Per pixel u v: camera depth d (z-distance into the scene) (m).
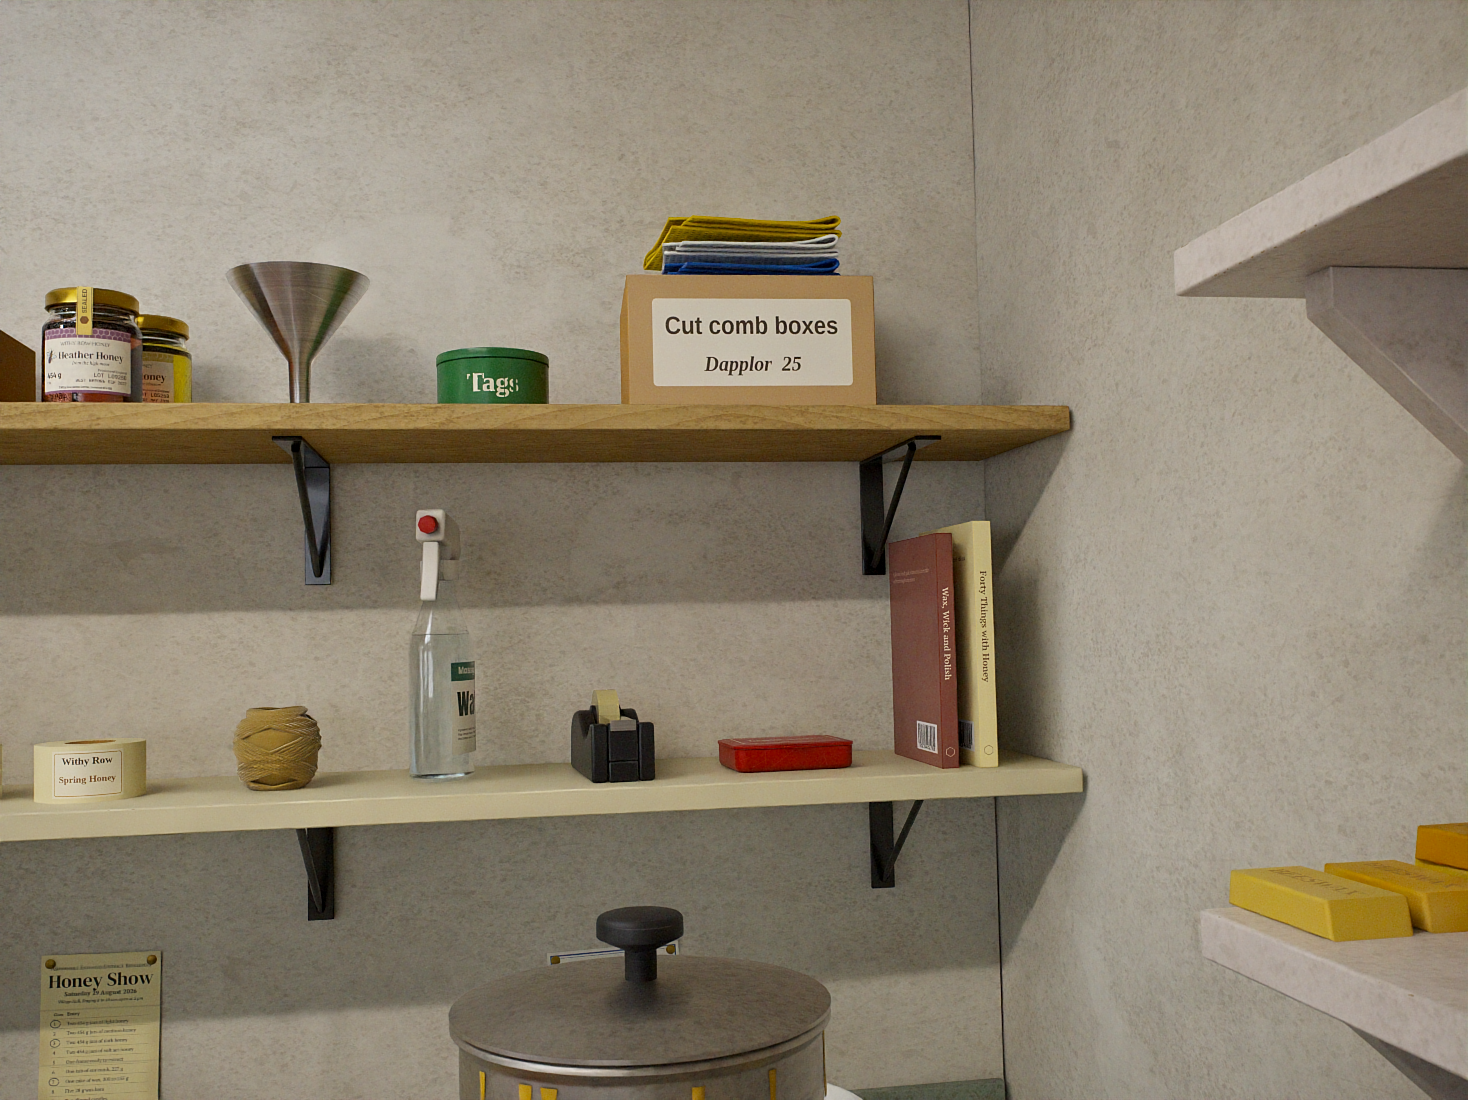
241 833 1.316
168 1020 1.296
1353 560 0.832
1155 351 1.076
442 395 1.221
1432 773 0.765
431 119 1.382
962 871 1.431
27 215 1.314
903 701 1.338
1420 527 0.771
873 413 1.195
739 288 1.213
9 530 1.295
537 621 1.374
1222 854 0.990
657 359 1.201
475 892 1.349
